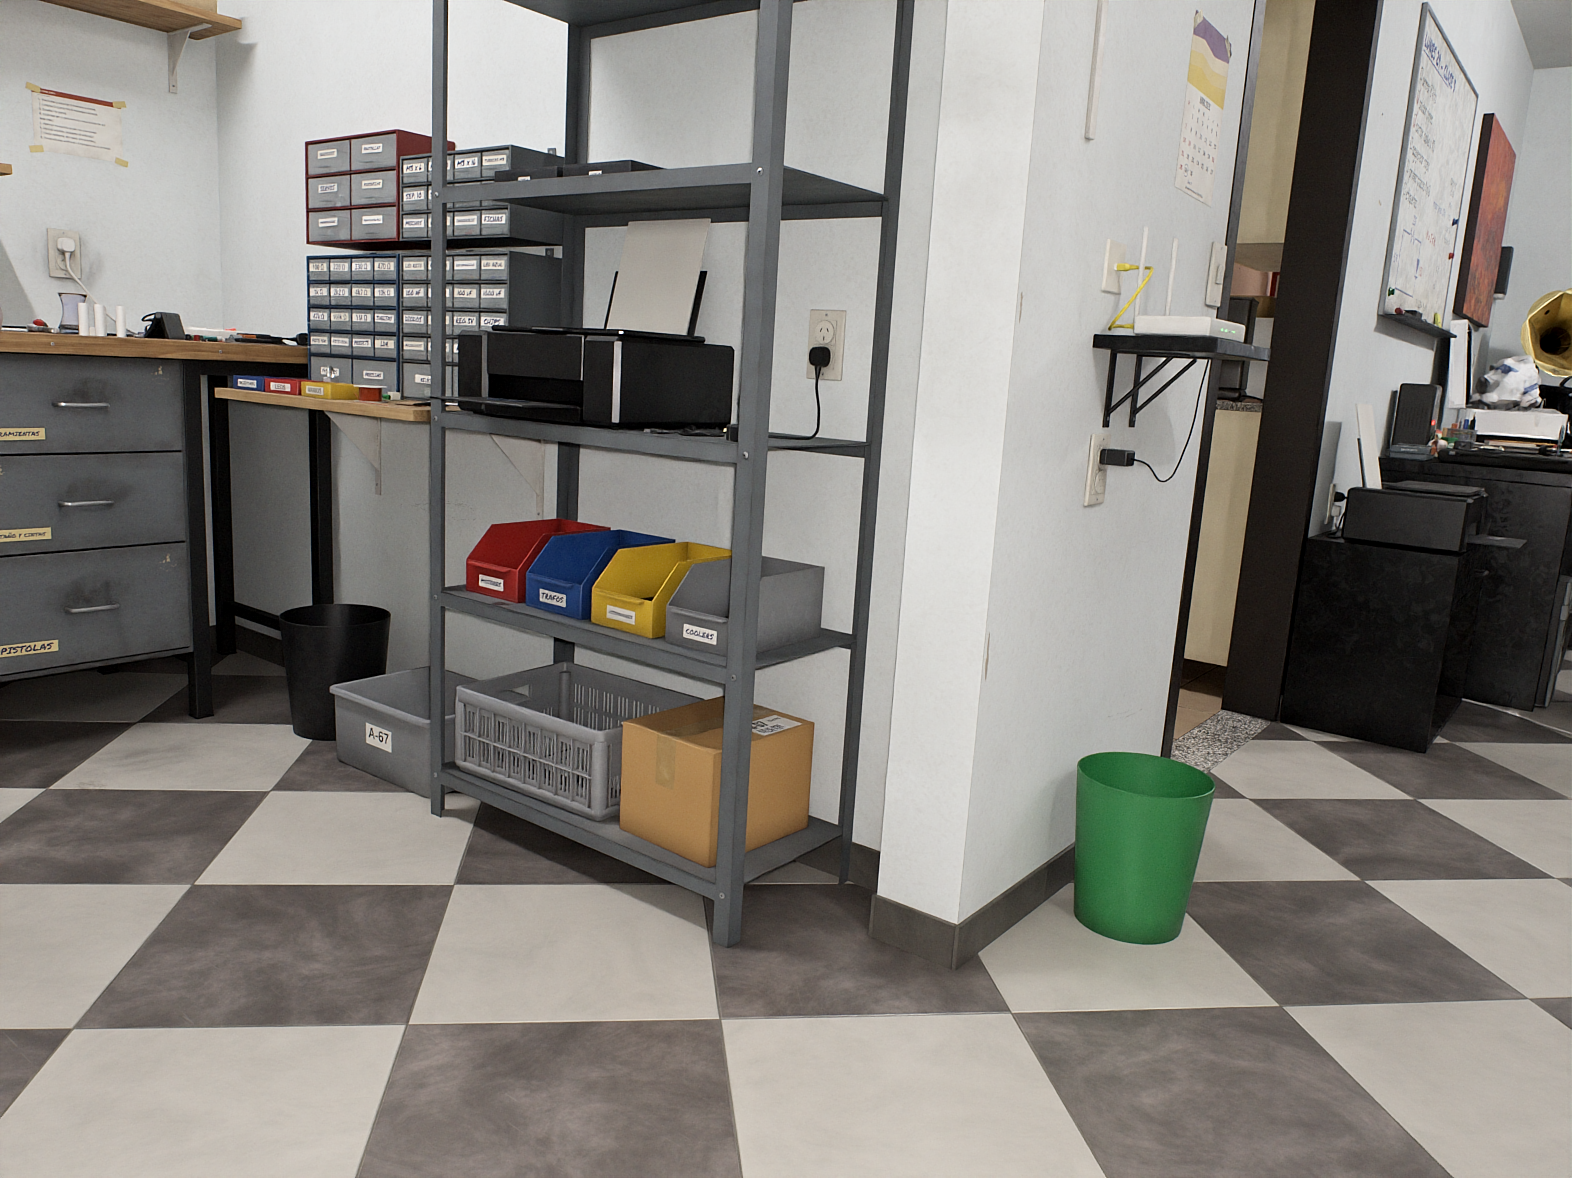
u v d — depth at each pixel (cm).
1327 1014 173.0
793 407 205.3
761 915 194.3
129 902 184.8
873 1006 168.2
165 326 273.0
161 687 298.5
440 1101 140.7
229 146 311.1
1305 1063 159.8
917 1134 140.1
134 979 162.9
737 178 163.4
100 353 239.9
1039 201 161.5
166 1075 142.1
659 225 217.6
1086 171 172.1
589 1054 152.3
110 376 245.9
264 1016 156.1
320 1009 158.6
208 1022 153.8
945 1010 168.2
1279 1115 147.8
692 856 190.0
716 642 182.0
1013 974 179.7
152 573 259.8
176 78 302.8
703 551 212.6
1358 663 314.5
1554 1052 165.8
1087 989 176.4
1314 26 302.4
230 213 314.7
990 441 166.0
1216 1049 162.1
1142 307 198.5
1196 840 189.4
